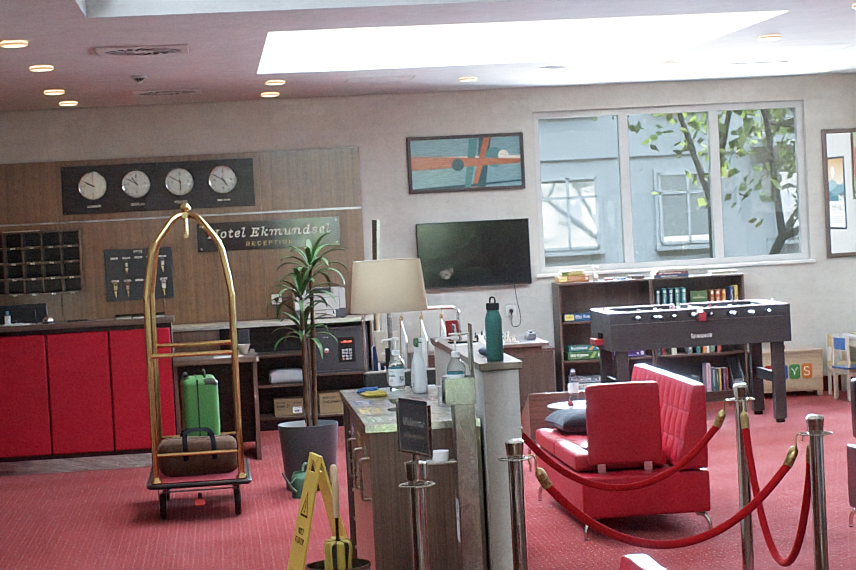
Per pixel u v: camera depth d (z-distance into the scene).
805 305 16.931
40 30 9.785
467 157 16.554
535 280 16.663
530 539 10.191
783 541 9.752
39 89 13.882
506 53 13.657
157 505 12.119
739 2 10.194
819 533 6.925
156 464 11.386
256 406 14.124
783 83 16.853
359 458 8.165
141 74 12.983
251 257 16.370
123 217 16.243
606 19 13.728
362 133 16.463
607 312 14.805
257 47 11.392
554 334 16.654
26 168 16.144
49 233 16.172
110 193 16.212
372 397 8.687
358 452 8.207
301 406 16.144
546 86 16.608
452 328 9.010
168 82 13.847
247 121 16.354
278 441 15.251
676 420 10.328
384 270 9.323
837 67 16.061
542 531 10.421
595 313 15.119
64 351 13.953
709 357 16.821
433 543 7.605
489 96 16.573
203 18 9.612
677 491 10.121
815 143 16.900
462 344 8.626
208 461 11.592
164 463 11.561
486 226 16.522
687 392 10.199
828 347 16.593
